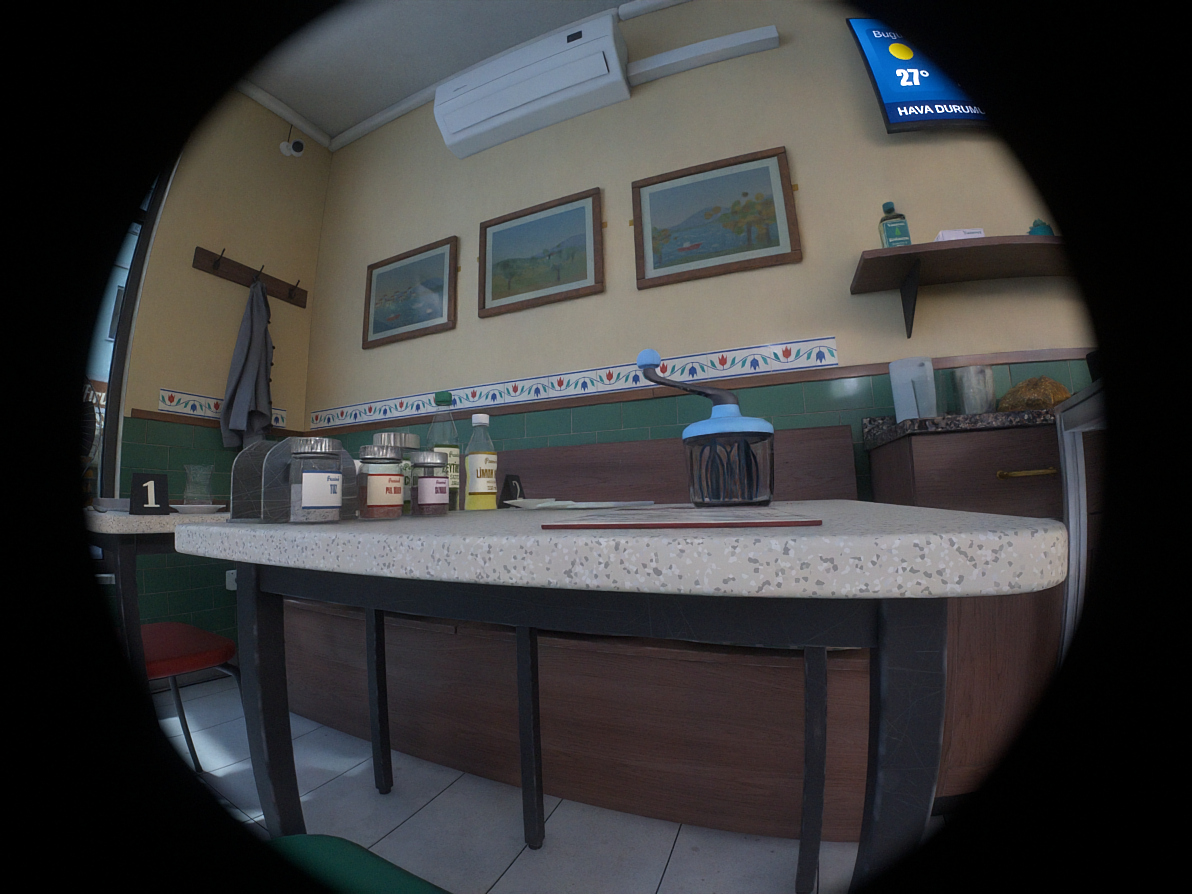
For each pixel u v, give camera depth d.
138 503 0.619
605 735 1.021
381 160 2.226
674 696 0.971
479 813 0.984
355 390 2.113
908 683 0.213
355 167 2.308
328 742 1.273
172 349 1.644
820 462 1.273
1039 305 1.117
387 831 0.894
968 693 0.782
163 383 1.609
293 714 1.439
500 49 1.918
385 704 1.076
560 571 0.232
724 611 0.258
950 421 0.828
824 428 1.286
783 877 0.732
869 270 1.165
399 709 1.259
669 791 0.952
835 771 0.831
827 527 0.233
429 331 1.930
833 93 1.389
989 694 0.764
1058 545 0.159
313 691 1.409
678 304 1.543
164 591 1.551
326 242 2.328
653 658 0.996
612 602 0.282
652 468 1.461
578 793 1.032
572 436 1.652
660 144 1.621
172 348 1.644
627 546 0.221
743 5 1.537
